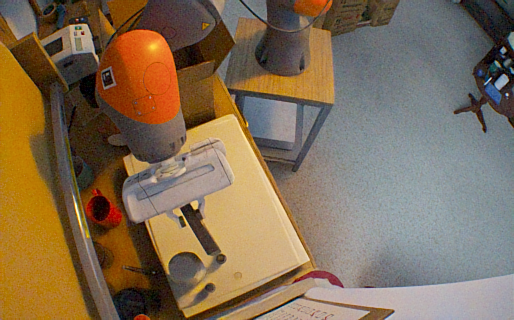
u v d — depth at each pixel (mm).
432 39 2511
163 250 787
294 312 379
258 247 804
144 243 839
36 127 462
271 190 874
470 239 1741
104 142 956
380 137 2019
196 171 520
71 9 1231
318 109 2077
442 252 1707
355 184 1875
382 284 1629
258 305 518
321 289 549
